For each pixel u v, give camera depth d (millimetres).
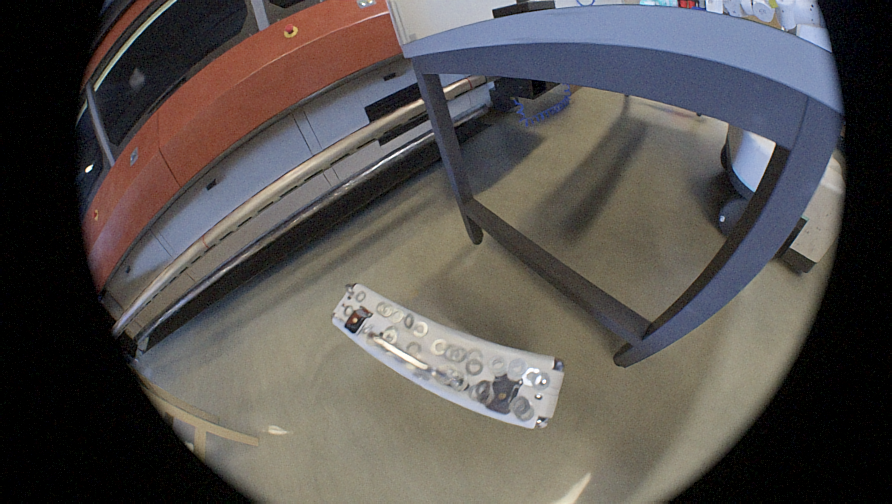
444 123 574
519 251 512
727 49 65
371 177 1119
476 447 267
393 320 290
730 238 115
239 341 509
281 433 228
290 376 428
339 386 425
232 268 712
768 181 66
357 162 1220
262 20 670
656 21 103
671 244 528
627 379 294
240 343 501
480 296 645
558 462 185
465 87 998
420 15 495
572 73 201
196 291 546
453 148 615
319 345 550
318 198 993
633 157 939
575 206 832
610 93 1607
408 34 496
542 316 534
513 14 223
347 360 506
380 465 220
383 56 895
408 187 1258
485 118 1770
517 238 544
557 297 567
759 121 61
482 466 219
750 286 233
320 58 738
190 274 610
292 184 668
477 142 1480
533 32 204
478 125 1433
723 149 587
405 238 939
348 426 314
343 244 985
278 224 883
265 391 348
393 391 420
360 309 308
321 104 1008
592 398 296
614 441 175
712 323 260
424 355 239
